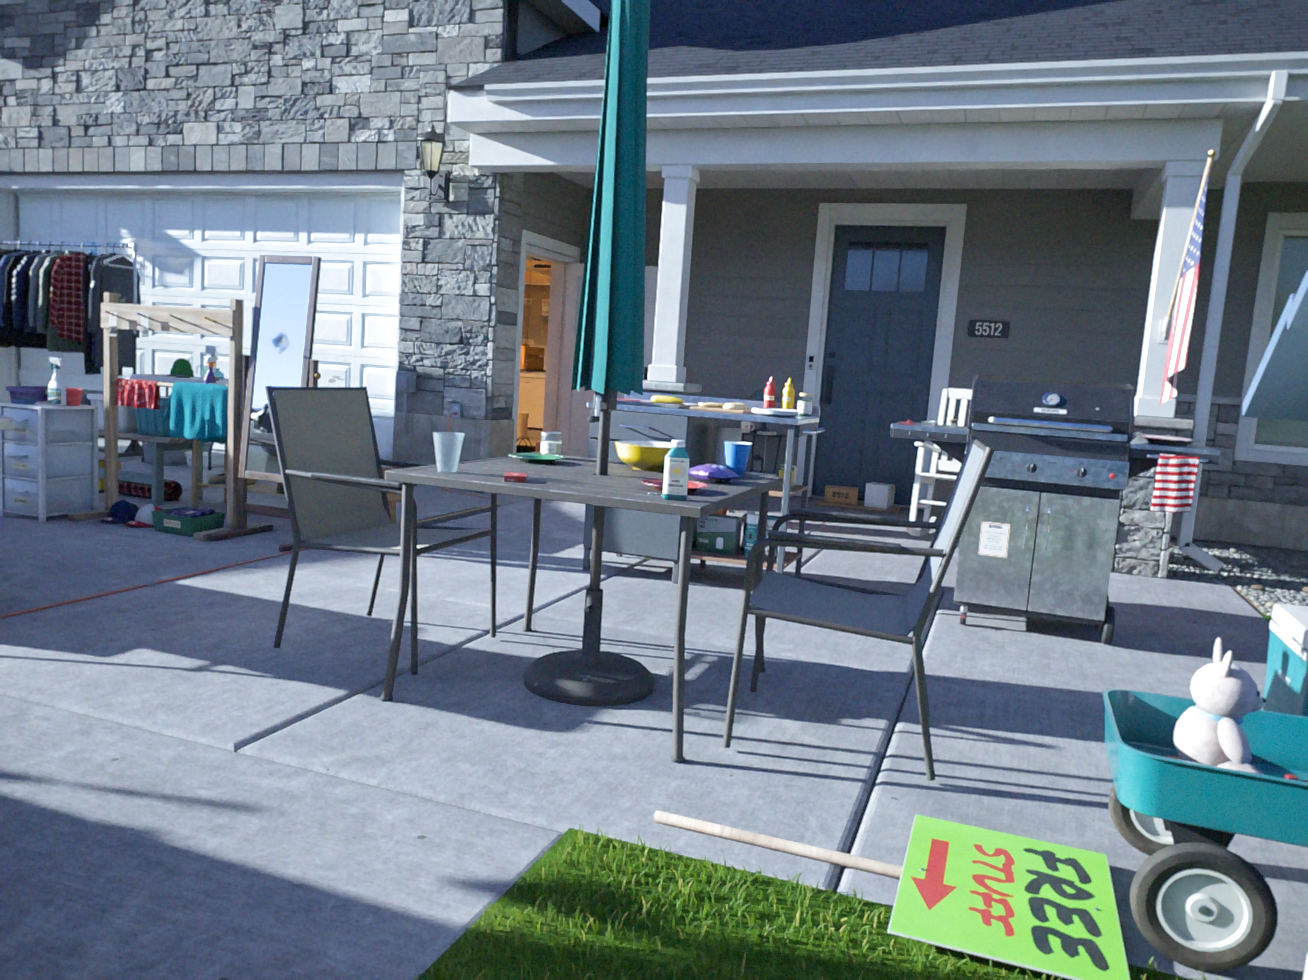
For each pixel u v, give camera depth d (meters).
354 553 5.275
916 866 2.190
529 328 16.014
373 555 5.256
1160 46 5.848
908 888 2.094
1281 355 0.799
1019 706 3.451
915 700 3.441
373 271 8.863
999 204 8.307
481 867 2.124
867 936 1.933
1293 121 5.850
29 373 10.472
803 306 8.960
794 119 6.512
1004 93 5.909
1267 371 0.818
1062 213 8.141
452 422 8.293
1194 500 6.138
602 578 5.075
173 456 8.323
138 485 6.569
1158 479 4.169
